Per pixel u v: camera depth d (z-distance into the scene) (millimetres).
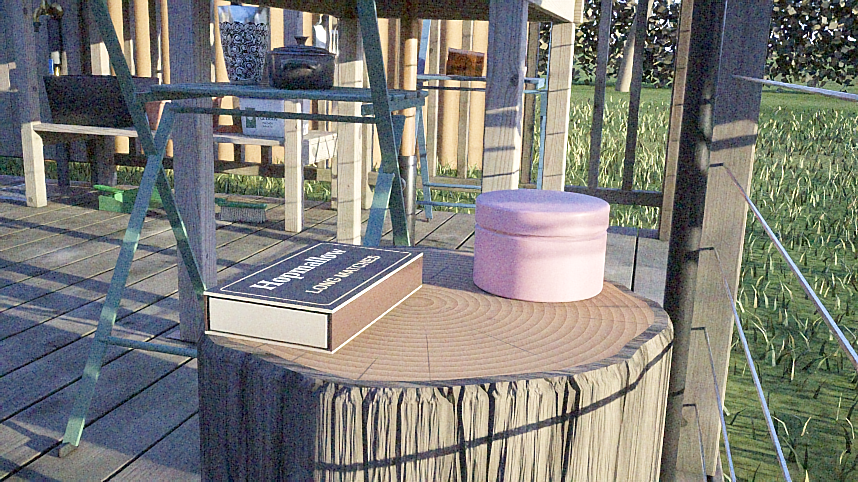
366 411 316
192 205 1463
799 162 5093
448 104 4220
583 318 410
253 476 355
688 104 562
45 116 3113
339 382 321
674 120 2456
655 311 426
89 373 1130
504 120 1281
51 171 3794
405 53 1717
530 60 2633
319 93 1109
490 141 1293
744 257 2518
